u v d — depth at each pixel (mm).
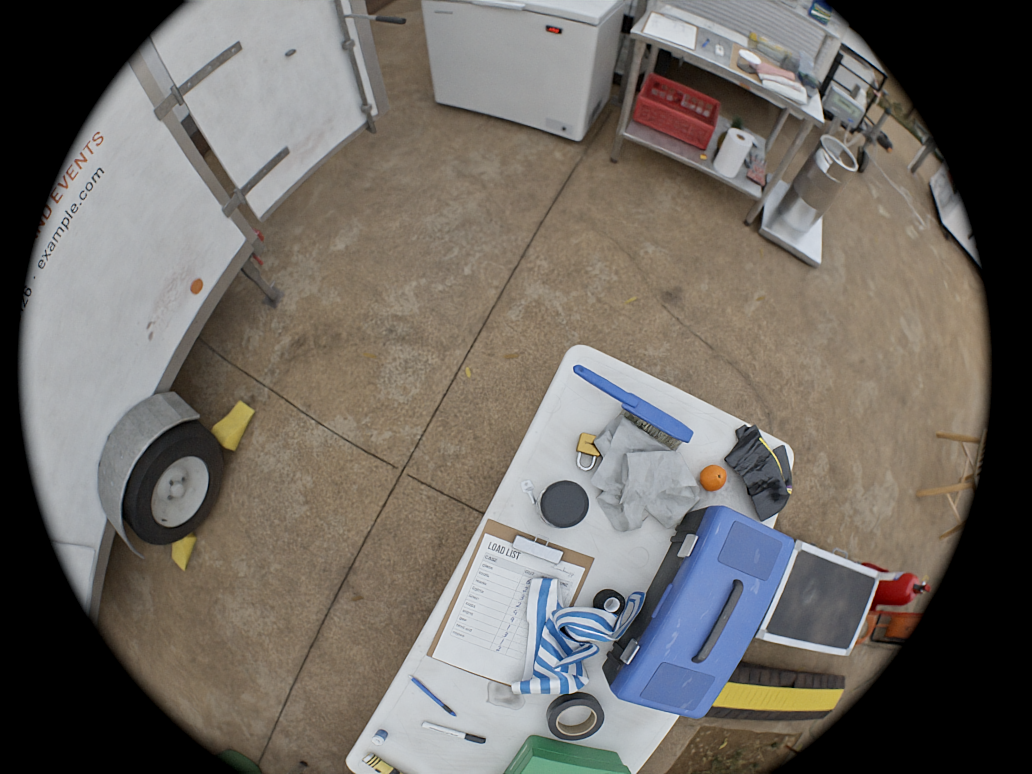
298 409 1698
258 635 1363
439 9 1582
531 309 1827
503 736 686
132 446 1022
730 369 1734
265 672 1302
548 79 1802
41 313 624
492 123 2220
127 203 818
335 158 2162
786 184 2017
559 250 1922
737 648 589
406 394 1713
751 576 636
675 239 1949
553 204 2017
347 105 1430
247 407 1682
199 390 1721
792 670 1218
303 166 1458
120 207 798
